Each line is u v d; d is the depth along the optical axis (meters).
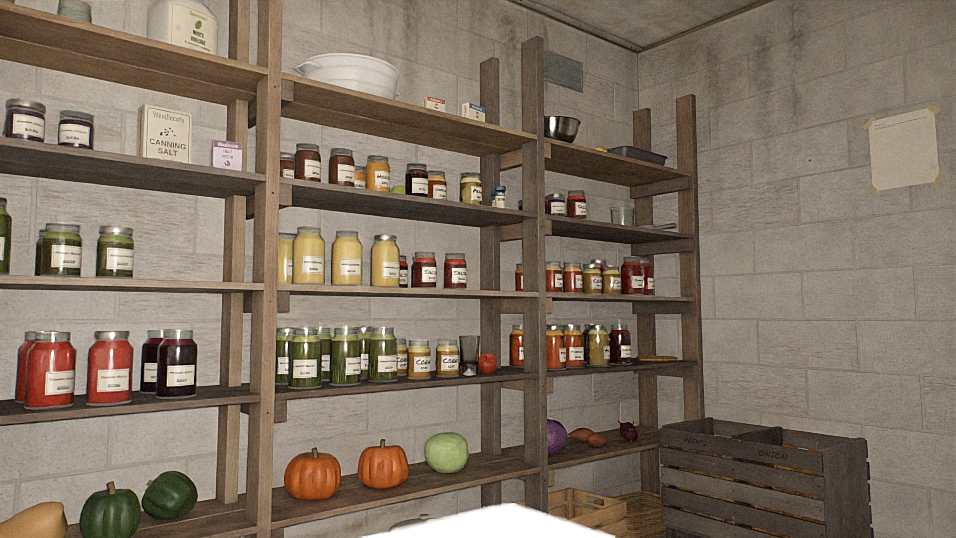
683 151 3.166
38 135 1.492
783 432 2.768
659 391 3.277
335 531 2.224
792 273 2.790
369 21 2.435
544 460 2.379
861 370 2.568
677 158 3.190
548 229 2.473
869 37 2.604
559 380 2.957
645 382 3.273
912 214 2.458
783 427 2.789
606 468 3.121
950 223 2.366
